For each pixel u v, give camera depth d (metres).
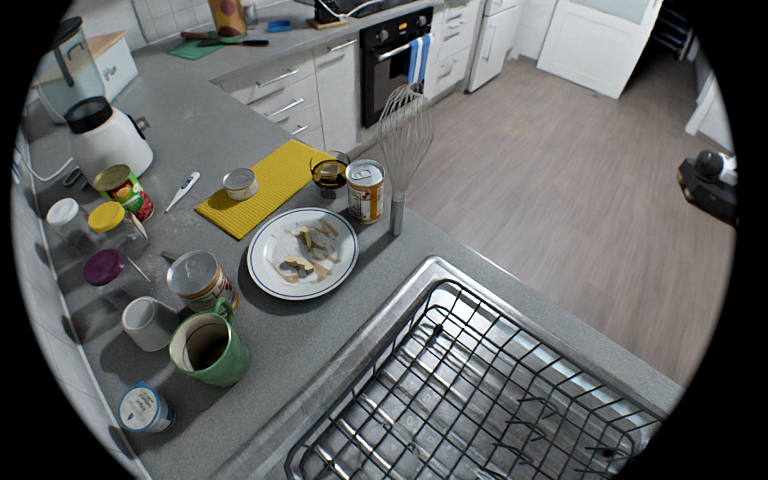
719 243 1.691
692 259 1.619
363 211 0.606
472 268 0.569
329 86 1.563
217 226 0.625
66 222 0.511
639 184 2.045
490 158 2.189
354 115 1.830
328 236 0.607
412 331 0.471
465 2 2.089
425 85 2.266
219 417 0.401
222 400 0.416
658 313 1.408
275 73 1.291
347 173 0.582
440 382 0.442
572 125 2.508
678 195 1.981
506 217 1.827
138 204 0.601
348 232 0.597
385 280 0.551
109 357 0.442
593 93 2.919
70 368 0.368
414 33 1.788
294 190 0.691
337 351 0.468
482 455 0.377
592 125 2.523
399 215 0.568
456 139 2.331
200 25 1.449
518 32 3.198
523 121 2.518
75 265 0.550
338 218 0.619
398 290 0.534
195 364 0.423
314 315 0.507
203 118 0.889
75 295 0.508
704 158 1.792
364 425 0.405
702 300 1.434
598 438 0.381
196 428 0.388
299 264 0.552
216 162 0.757
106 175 0.573
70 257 0.562
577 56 2.891
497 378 0.446
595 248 1.681
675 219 1.830
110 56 0.944
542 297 0.531
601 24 2.586
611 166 2.167
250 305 0.515
